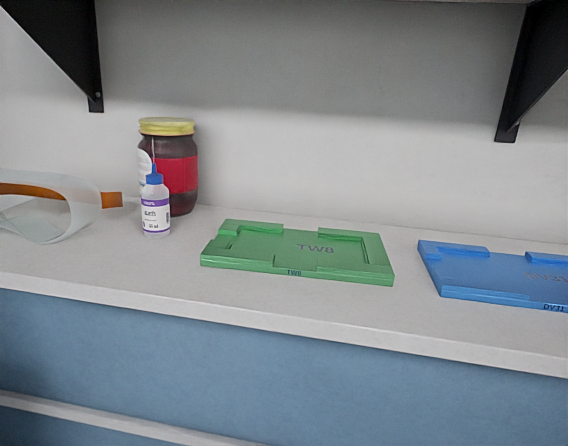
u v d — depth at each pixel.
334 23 0.478
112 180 0.604
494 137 0.484
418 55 0.472
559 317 0.338
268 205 0.569
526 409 0.593
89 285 0.348
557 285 0.378
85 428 0.795
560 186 0.488
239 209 0.573
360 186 0.535
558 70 0.374
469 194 0.511
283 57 0.502
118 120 0.571
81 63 0.526
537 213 0.503
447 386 0.607
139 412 0.751
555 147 0.475
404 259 0.436
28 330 0.739
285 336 0.634
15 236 0.440
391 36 0.471
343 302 0.343
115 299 0.347
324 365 0.638
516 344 0.298
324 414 0.669
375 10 0.466
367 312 0.330
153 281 0.360
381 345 0.311
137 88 0.551
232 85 0.525
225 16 0.499
